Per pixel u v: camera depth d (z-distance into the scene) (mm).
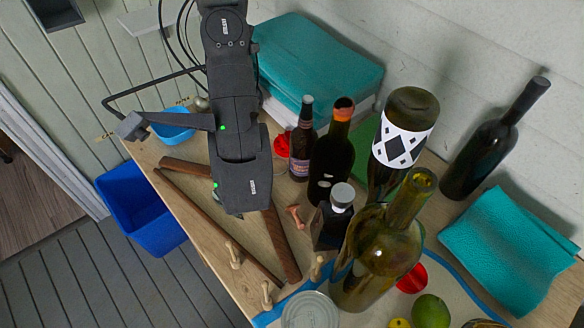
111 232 1565
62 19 926
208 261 610
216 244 631
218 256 617
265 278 596
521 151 649
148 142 781
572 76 516
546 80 496
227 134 407
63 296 1373
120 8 1071
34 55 989
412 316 542
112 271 1451
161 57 1287
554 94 553
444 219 697
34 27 945
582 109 533
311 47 790
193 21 1283
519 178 686
